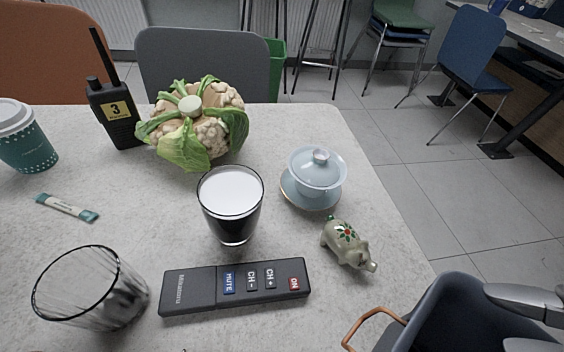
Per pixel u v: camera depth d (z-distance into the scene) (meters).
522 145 1.980
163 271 0.314
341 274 0.340
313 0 1.773
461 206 1.449
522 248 1.303
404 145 1.778
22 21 0.665
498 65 2.084
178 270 0.294
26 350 0.247
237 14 1.971
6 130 0.317
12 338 0.252
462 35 1.501
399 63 2.608
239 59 0.738
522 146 1.971
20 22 0.666
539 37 1.418
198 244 0.343
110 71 0.352
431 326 0.257
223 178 0.300
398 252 0.375
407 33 1.889
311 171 0.354
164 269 0.315
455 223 1.358
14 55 0.713
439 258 1.201
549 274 1.218
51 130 0.451
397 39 1.975
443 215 1.385
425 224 1.326
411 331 0.180
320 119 0.584
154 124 0.365
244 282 0.295
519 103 1.954
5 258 0.300
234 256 0.338
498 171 1.715
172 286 0.282
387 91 2.308
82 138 0.447
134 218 0.357
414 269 0.359
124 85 0.376
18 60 0.722
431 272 0.360
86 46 0.722
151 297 0.292
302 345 0.280
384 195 0.449
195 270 0.297
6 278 0.286
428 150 1.774
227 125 0.373
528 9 1.768
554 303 0.164
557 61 1.295
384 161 1.631
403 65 2.637
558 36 1.490
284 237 0.367
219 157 0.459
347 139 0.546
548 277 1.206
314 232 0.379
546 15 2.030
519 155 1.880
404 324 0.193
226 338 0.275
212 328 0.280
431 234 1.288
